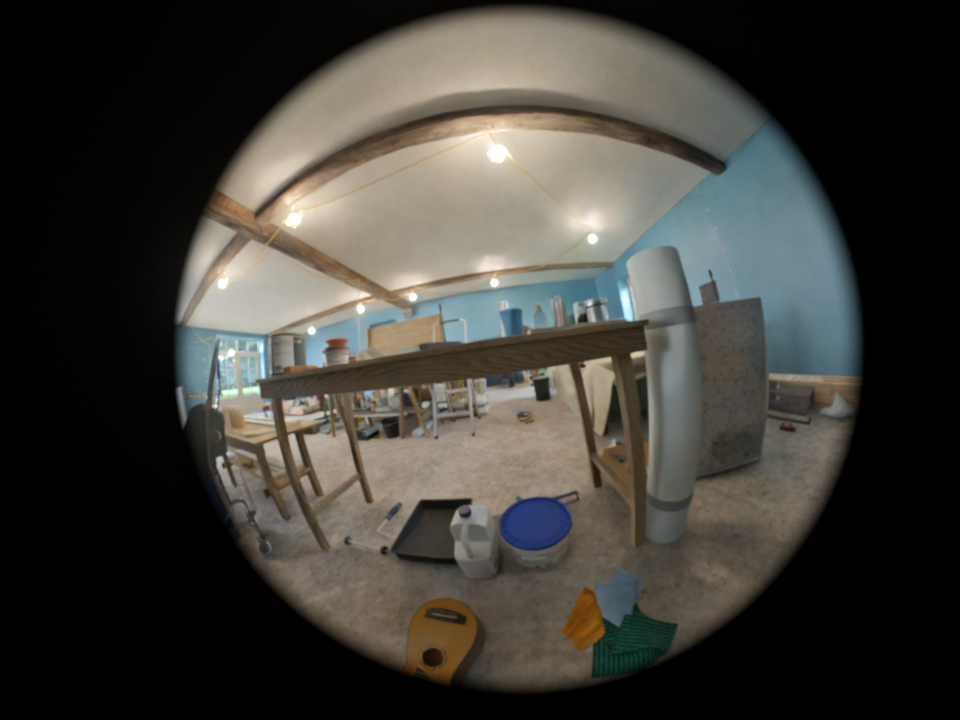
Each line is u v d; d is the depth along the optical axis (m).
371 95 0.467
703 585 0.176
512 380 4.999
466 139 1.128
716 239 1.597
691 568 0.252
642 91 0.597
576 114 0.892
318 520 0.508
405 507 0.782
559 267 4.208
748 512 0.305
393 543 0.476
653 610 0.180
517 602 0.309
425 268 3.397
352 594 0.220
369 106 0.544
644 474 0.436
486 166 1.485
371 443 1.695
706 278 1.941
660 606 0.183
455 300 5.206
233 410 0.472
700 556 0.274
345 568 0.315
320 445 1.499
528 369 0.401
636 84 0.550
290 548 0.262
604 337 0.412
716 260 1.700
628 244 3.396
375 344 2.545
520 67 0.533
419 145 1.062
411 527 0.618
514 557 0.477
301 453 0.706
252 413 2.809
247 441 0.350
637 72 0.443
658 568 0.310
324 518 0.540
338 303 3.707
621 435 1.350
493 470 1.179
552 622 0.230
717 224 1.500
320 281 2.550
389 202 1.610
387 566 0.394
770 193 0.670
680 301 0.410
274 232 1.033
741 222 1.167
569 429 1.696
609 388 1.254
